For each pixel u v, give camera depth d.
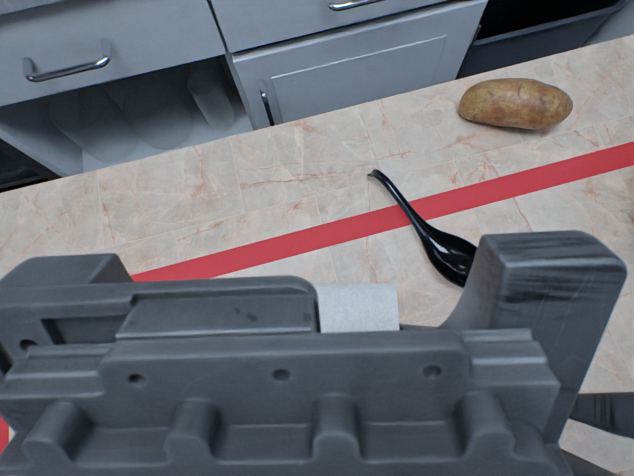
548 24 0.832
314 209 0.428
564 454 0.122
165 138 0.931
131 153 0.925
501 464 0.053
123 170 0.456
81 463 0.056
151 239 0.430
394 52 0.699
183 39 0.575
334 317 0.160
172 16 0.537
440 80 0.813
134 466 0.056
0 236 0.442
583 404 0.109
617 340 0.371
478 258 0.075
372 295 0.166
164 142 0.928
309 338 0.053
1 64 0.548
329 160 0.443
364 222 0.419
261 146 0.454
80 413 0.058
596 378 0.363
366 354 0.051
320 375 0.053
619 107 0.439
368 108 0.459
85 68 0.537
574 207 0.410
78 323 0.068
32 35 0.518
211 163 0.452
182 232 0.430
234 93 0.955
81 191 0.452
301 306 0.060
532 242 0.069
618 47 0.461
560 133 0.435
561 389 0.080
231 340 0.054
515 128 0.440
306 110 0.800
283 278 0.064
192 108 0.951
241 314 0.060
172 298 0.064
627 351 0.368
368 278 0.402
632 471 0.340
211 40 0.588
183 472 0.056
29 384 0.059
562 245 0.068
